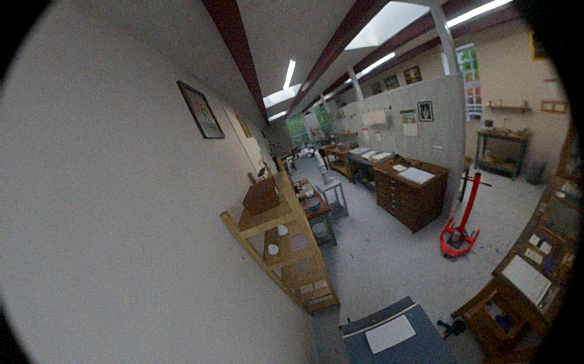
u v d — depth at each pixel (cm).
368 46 137.8
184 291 31.1
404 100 137.2
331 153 411.2
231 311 43.4
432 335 32.7
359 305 119.7
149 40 36.4
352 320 109.1
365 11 51.9
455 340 38.6
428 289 90.1
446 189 125.9
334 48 115.9
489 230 77.0
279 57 127.8
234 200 92.7
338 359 80.2
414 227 147.4
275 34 83.4
